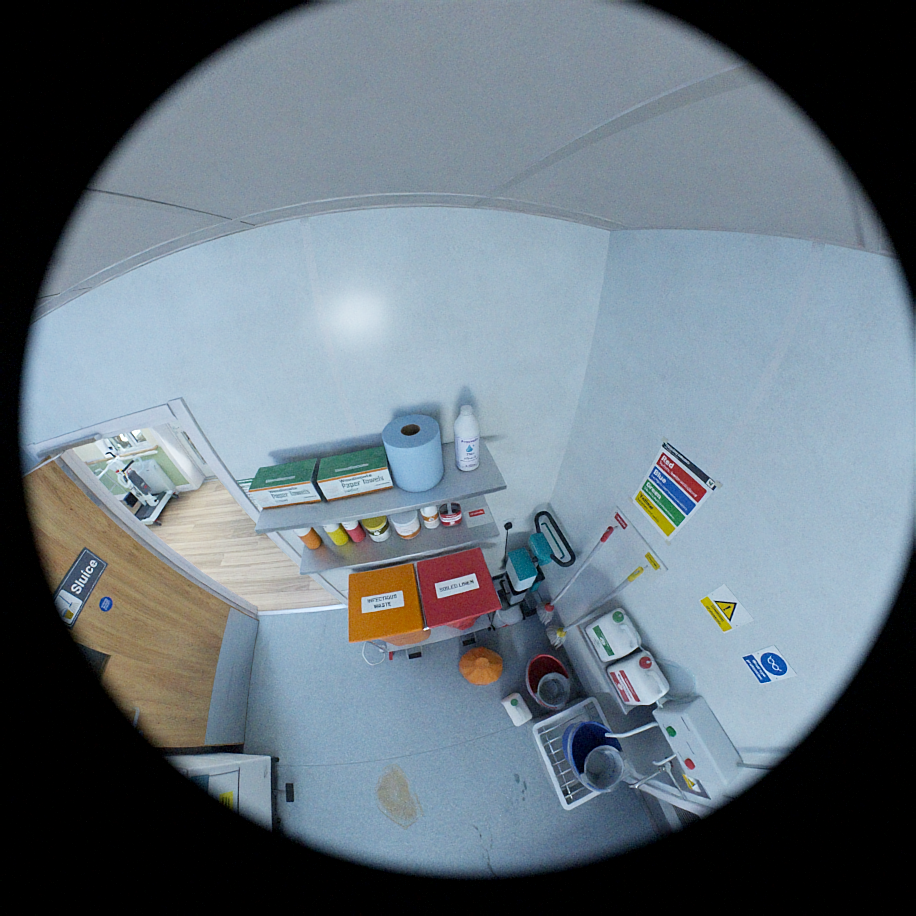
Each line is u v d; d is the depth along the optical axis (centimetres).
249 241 43.3
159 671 54.2
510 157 26.6
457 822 59.1
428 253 60.3
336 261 54.3
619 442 87.4
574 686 129.1
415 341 73.7
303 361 65.8
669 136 14.4
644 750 62.1
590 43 6.6
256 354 59.4
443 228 57.5
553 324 83.6
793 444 32.3
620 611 84.8
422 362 78.2
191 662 75.4
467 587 124.5
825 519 25.3
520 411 101.8
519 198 47.1
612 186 32.2
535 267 70.3
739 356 41.7
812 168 8.2
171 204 17.5
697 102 8.7
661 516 70.3
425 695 127.2
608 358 85.7
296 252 49.4
